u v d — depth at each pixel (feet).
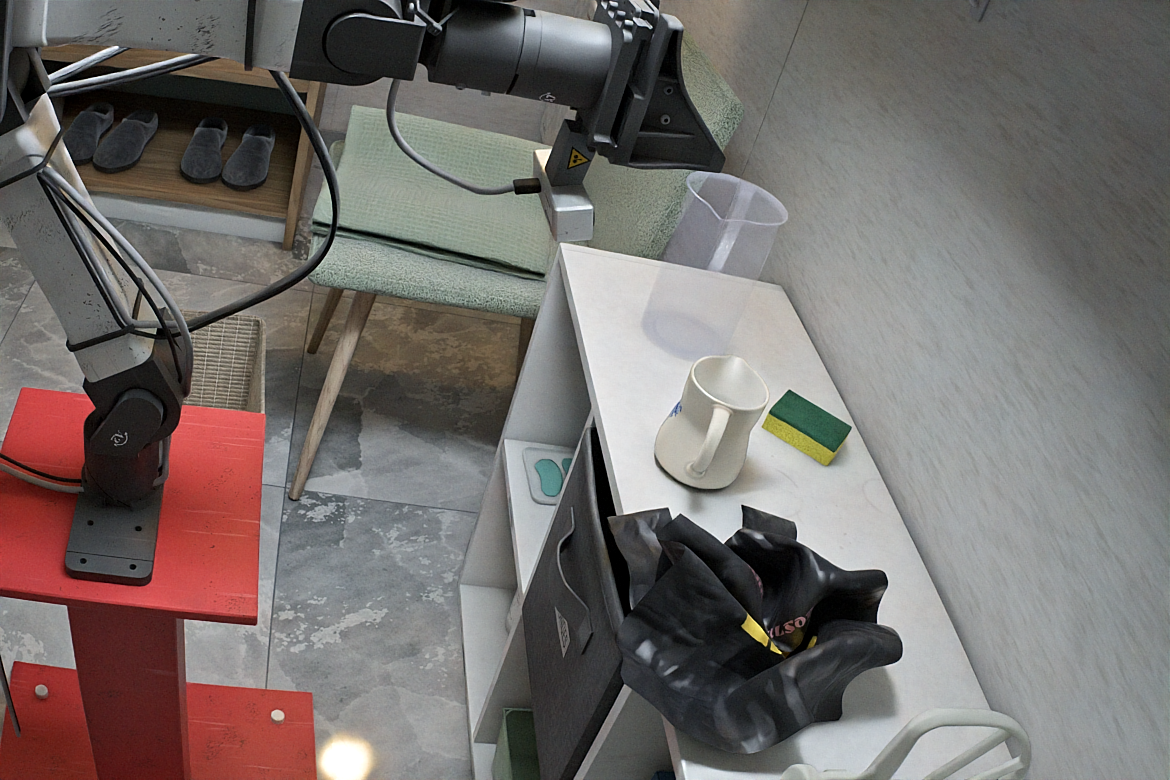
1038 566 2.512
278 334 6.356
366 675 4.482
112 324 2.082
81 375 5.471
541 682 3.273
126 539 2.316
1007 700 2.520
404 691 4.474
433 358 6.630
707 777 2.153
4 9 1.544
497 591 5.089
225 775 3.772
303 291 6.824
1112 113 2.405
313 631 4.591
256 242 7.157
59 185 1.813
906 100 3.488
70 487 2.380
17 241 1.913
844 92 3.964
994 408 2.816
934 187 3.264
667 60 2.000
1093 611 2.268
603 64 1.963
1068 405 2.496
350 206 4.617
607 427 3.118
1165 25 2.191
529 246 4.805
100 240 1.880
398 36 1.800
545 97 2.006
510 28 1.898
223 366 5.436
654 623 2.355
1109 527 2.269
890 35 3.634
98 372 2.124
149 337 2.124
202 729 3.912
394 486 5.561
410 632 4.770
